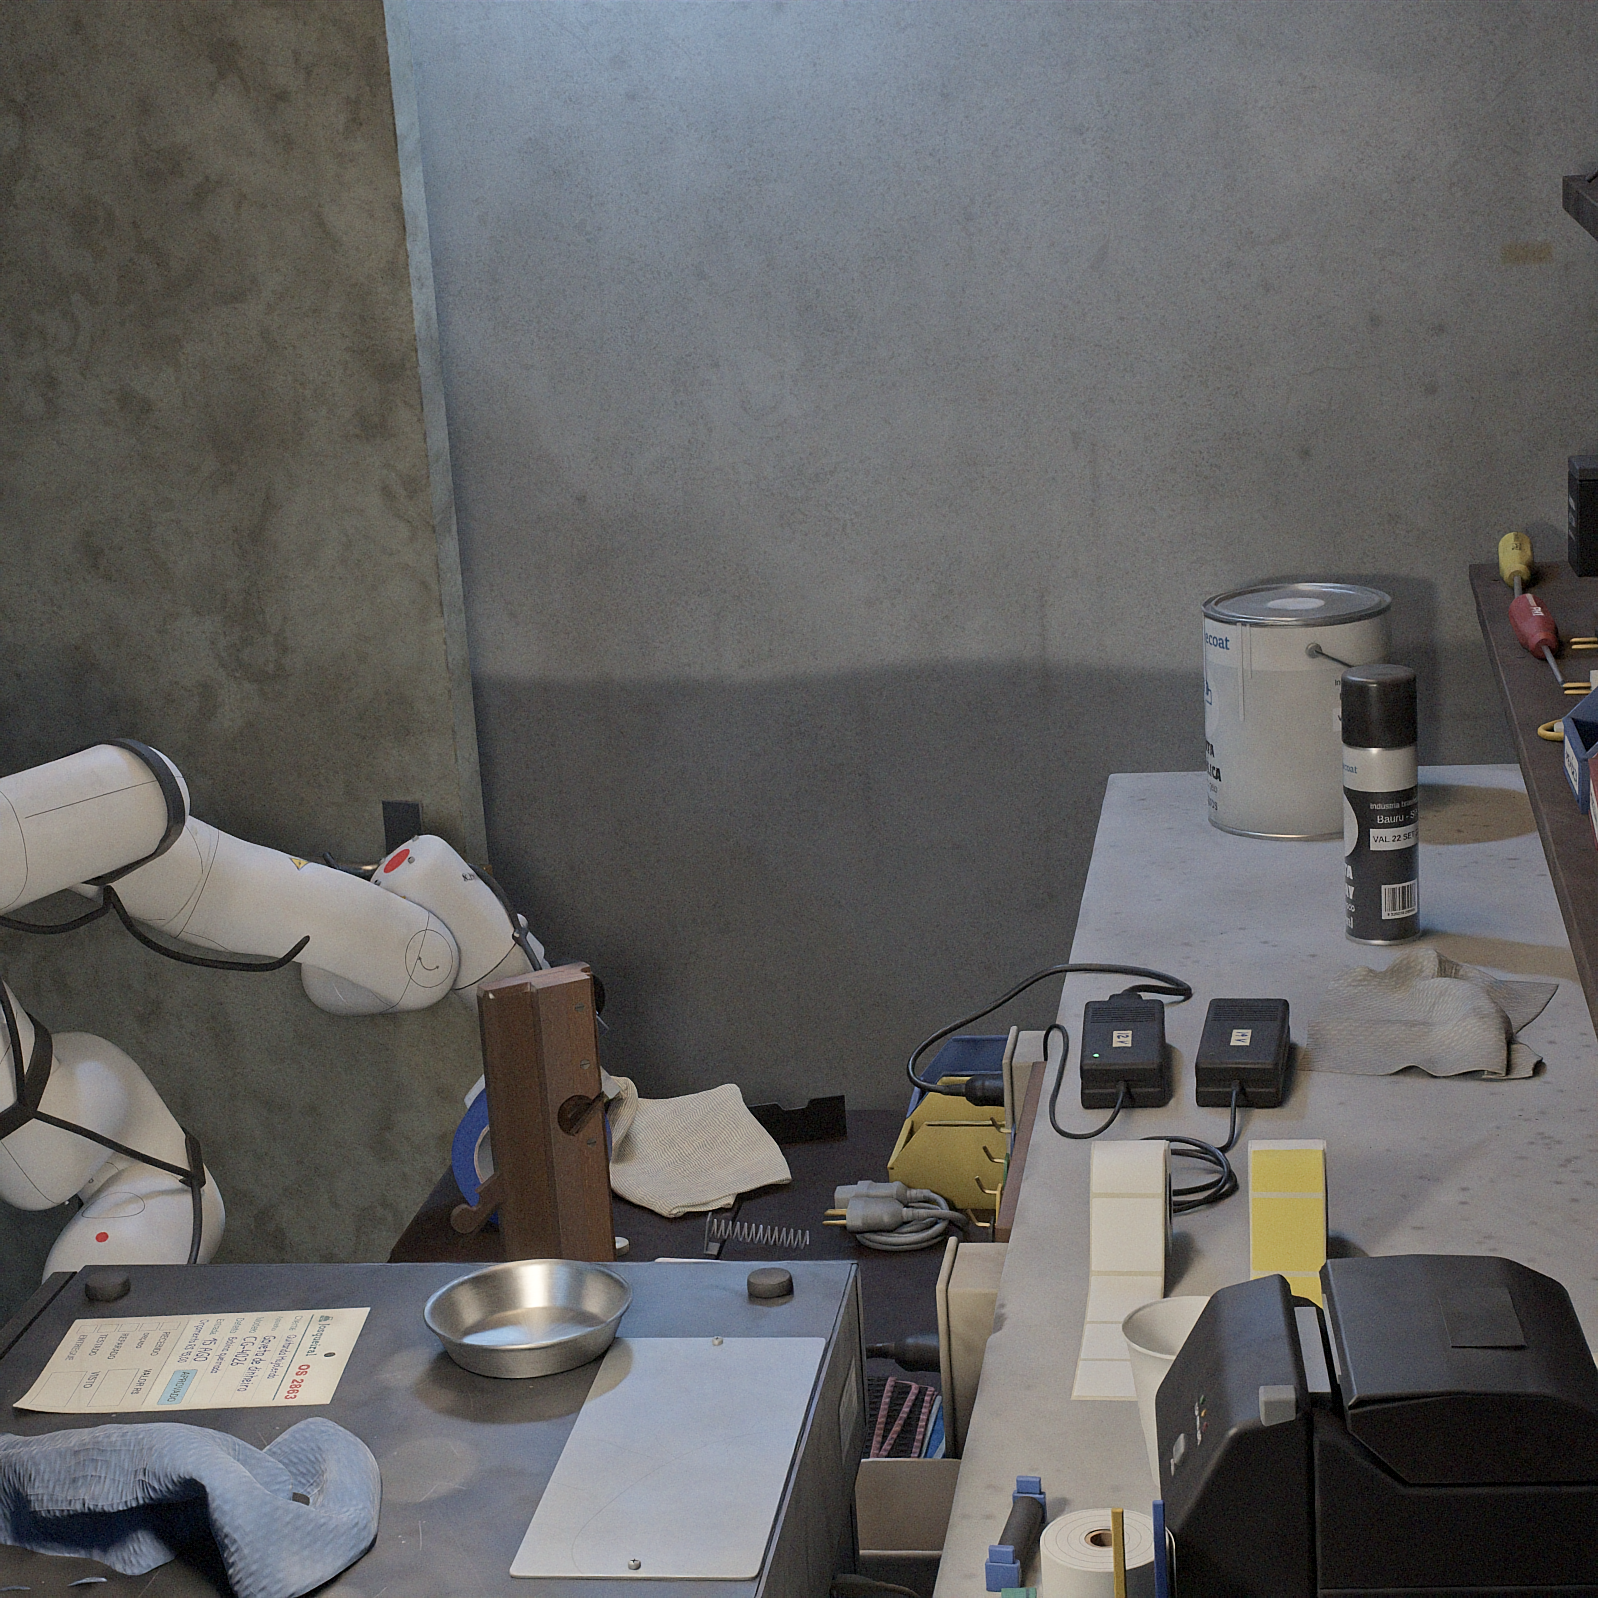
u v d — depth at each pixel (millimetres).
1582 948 1666
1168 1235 1762
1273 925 2374
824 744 2881
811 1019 2956
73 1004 2889
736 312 2785
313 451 2607
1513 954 2270
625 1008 2981
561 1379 1432
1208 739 2640
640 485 2841
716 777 2905
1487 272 2677
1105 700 2829
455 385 2842
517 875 2962
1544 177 2649
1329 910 2402
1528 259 2669
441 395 2573
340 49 2493
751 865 2923
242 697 2708
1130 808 2727
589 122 2759
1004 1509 1505
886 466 2802
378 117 2494
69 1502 1290
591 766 2921
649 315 2797
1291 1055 2094
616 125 2756
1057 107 2695
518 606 2890
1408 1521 1305
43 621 2783
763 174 2748
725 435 2816
